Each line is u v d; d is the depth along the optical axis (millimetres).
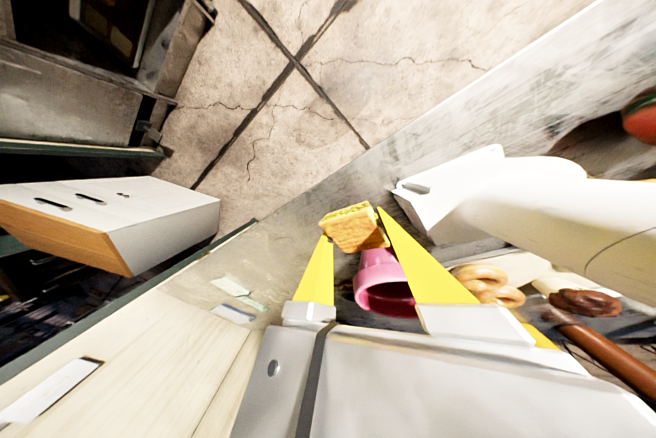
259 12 693
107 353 497
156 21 674
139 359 531
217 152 1131
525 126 166
